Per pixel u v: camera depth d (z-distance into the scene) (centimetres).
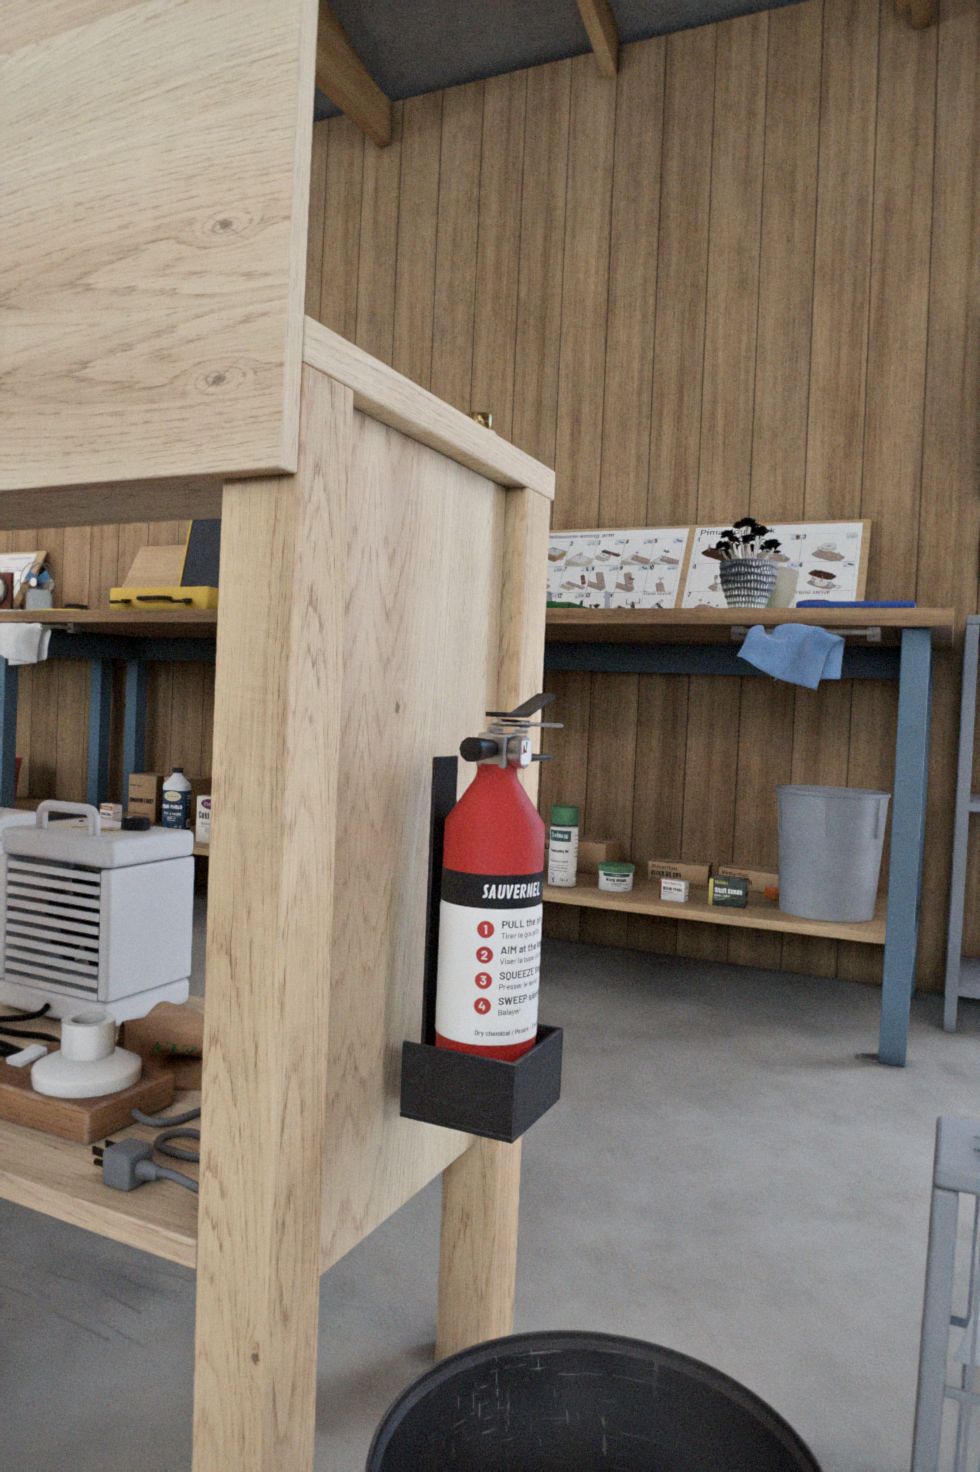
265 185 60.4
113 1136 80.3
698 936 270.9
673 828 273.7
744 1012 223.0
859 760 253.0
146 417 64.5
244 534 63.3
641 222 276.7
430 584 82.3
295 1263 65.4
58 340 67.9
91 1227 69.4
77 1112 78.4
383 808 77.2
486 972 75.5
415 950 83.1
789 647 189.4
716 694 268.5
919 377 246.4
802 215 258.1
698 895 233.1
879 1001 235.8
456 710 87.7
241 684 63.5
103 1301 106.5
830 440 255.6
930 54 244.4
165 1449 85.6
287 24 59.7
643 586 263.8
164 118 63.8
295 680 62.4
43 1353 97.4
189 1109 86.4
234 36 61.4
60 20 67.9
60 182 67.9
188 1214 68.8
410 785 80.9
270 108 60.2
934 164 244.4
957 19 241.7
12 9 70.0
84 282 66.9
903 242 247.7
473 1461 59.7
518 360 292.8
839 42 253.7
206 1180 64.9
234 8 61.4
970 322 241.3
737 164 265.2
